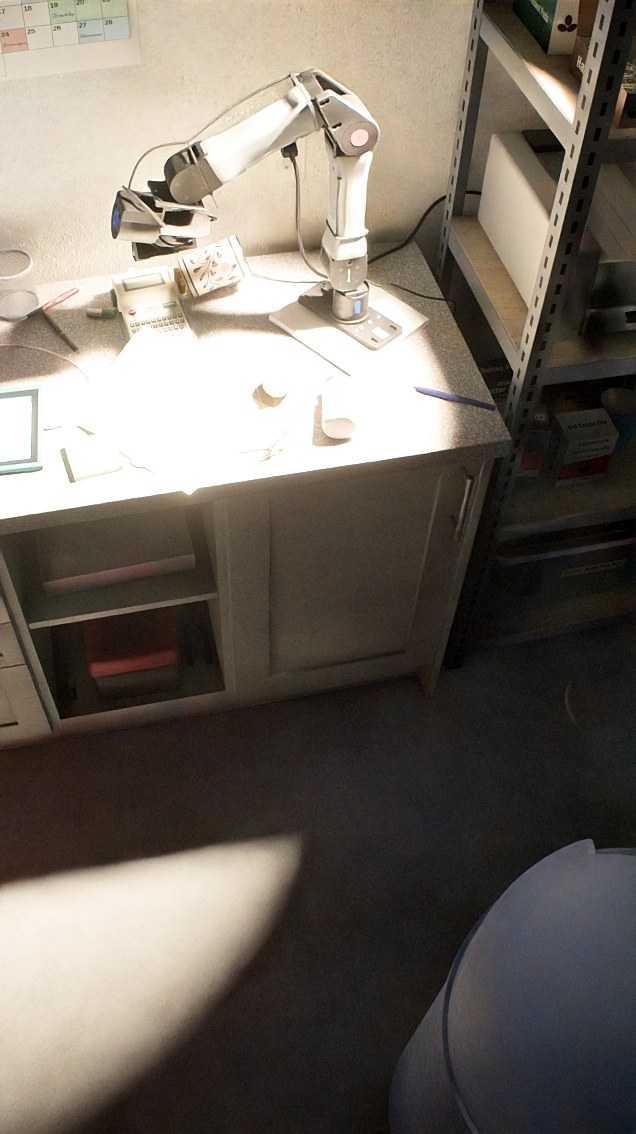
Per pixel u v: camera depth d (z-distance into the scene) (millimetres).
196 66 1580
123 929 2027
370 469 1606
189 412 1635
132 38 1505
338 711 2343
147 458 1574
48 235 1770
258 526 1722
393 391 1682
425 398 1675
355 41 1604
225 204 1806
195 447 1590
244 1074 1867
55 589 1869
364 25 1584
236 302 1804
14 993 1938
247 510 1682
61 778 2220
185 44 1545
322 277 1831
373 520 1795
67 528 1904
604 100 1267
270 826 2173
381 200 1874
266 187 1797
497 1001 1073
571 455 1996
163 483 1549
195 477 1558
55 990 1947
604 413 2011
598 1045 973
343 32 1586
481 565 2087
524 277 1723
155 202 1451
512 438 1784
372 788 2233
